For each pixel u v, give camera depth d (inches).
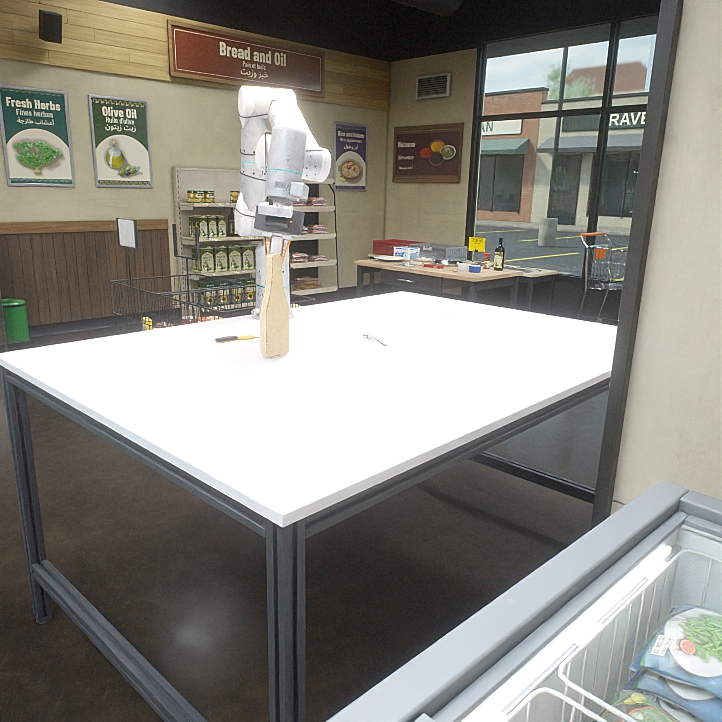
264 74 270.35
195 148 257.34
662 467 51.01
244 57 262.31
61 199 226.39
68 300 235.03
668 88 45.46
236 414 55.45
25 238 220.64
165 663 75.15
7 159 211.76
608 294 259.71
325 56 291.03
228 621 82.60
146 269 253.37
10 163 212.78
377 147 325.57
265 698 70.37
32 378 65.10
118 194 239.90
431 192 314.48
